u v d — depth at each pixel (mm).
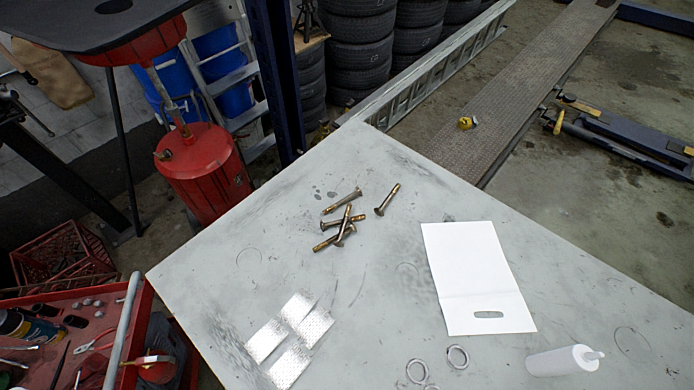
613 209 2126
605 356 780
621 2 3770
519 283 895
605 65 3220
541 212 2113
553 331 816
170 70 1561
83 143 1844
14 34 737
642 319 833
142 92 1936
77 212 2054
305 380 750
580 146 2499
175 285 894
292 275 912
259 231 1002
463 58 3226
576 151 2465
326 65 2570
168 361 936
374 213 1043
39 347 1005
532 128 2632
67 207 1986
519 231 999
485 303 855
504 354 783
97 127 1853
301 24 2124
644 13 3667
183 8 870
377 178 1136
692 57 3309
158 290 886
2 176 1636
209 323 831
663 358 777
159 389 1143
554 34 3276
